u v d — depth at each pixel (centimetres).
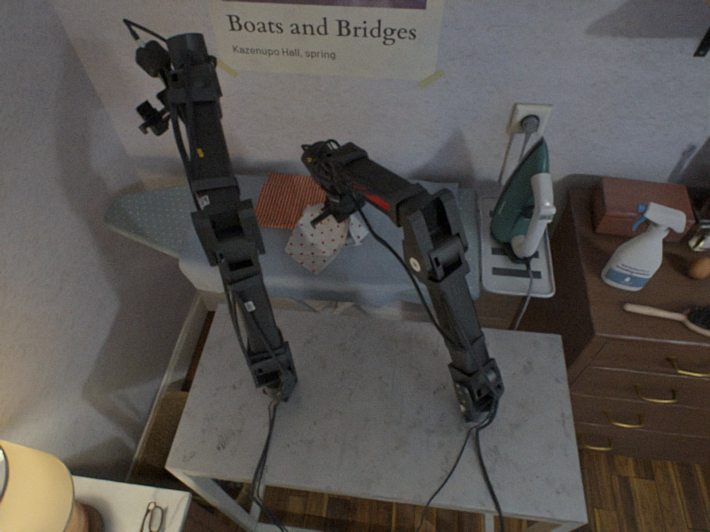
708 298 107.9
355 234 116.0
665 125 113.7
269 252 119.1
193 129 70.3
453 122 121.0
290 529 150.5
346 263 116.2
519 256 113.3
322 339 105.2
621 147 120.2
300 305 143.3
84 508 105.0
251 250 73.3
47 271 116.4
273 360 88.2
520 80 109.7
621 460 171.0
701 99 107.5
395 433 92.8
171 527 109.8
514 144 123.8
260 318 82.6
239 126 131.3
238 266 75.5
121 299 148.6
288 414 95.8
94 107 128.2
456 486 86.9
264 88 120.6
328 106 122.3
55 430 124.1
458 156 129.3
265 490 169.8
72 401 129.8
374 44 107.5
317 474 89.0
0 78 98.5
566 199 136.2
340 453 91.0
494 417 87.9
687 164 121.5
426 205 72.1
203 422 95.5
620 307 107.5
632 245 101.4
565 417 93.3
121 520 111.1
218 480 169.1
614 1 94.1
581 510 83.9
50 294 118.1
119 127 137.4
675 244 117.0
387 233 121.1
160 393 177.8
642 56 101.7
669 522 159.2
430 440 91.8
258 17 106.2
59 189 118.0
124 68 121.5
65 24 114.0
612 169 125.8
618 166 124.8
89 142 127.4
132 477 162.3
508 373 99.0
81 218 126.9
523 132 118.9
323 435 93.1
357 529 161.7
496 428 92.6
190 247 120.9
